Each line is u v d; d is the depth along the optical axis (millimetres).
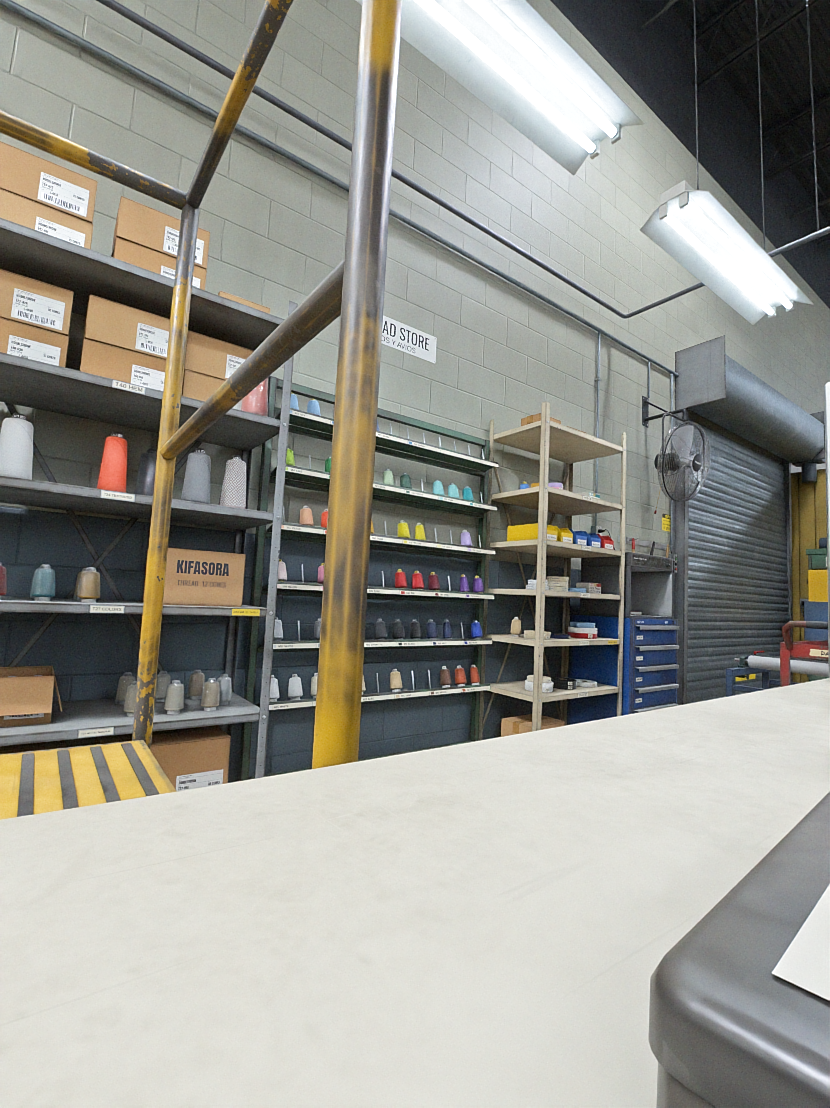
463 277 3219
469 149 3295
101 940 79
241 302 2054
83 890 91
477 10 1466
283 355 391
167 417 740
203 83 2310
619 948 83
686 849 119
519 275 3531
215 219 2324
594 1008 70
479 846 116
